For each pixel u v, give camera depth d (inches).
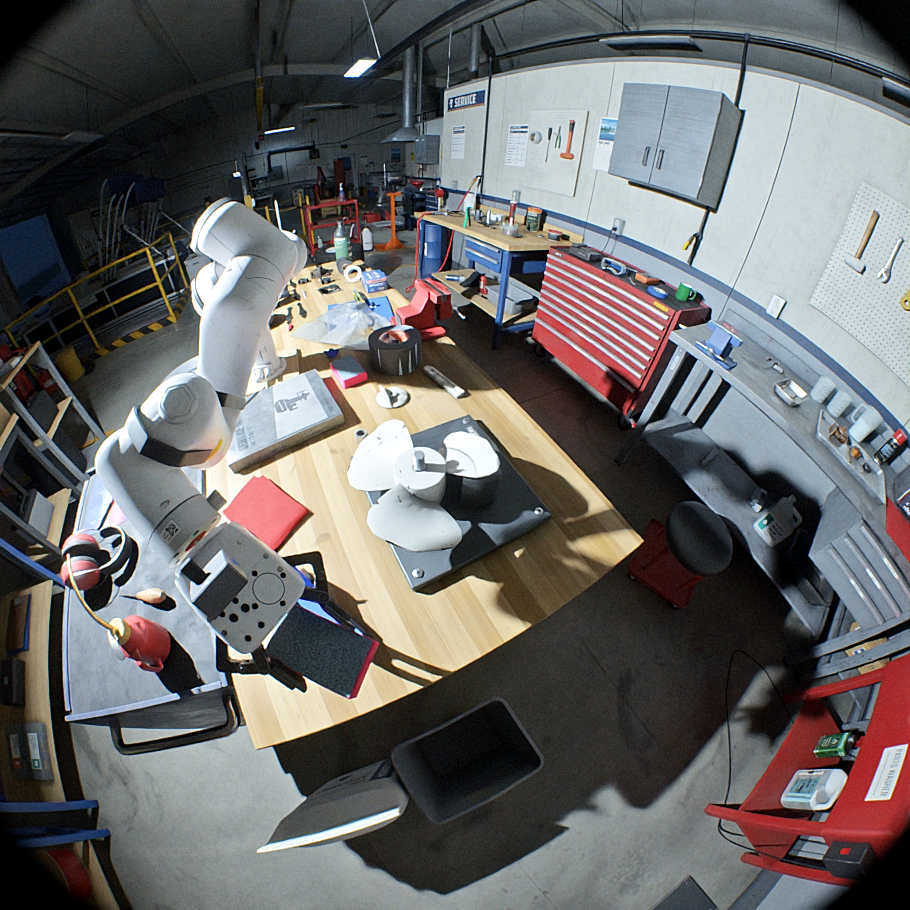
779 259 40.25
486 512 22.14
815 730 22.00
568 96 59.03
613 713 37.81
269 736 11.99
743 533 51.25
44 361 42.84
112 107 81.54
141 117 111.23
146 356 101.46
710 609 48.38
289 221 300.27
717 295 57.02
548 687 41.53
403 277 147.65
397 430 22.67
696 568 39.76
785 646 40.09
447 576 19.72
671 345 60.80
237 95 196.60
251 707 12.91
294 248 14.37
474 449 22.28
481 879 20.10
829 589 37.29
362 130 376.54
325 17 88.09
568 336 83.24
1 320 114.36
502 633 17.37
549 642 46.56
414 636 17.05
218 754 28.71
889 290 21.33
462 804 22.21
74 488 49.09
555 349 89.80
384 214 250.12
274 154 341.55
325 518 21.94
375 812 17.45
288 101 277.68
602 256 76.64
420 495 19.78
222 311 11.54
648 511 64.16
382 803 18.70
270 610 9.71
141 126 148.74
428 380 32.98
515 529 21.33
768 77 18.65
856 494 24.58
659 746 32.82
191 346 104.61
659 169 45.52
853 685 19.41
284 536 20.39
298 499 22.80
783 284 41.84
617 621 48.52
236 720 14.26
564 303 78.45
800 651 35.15
